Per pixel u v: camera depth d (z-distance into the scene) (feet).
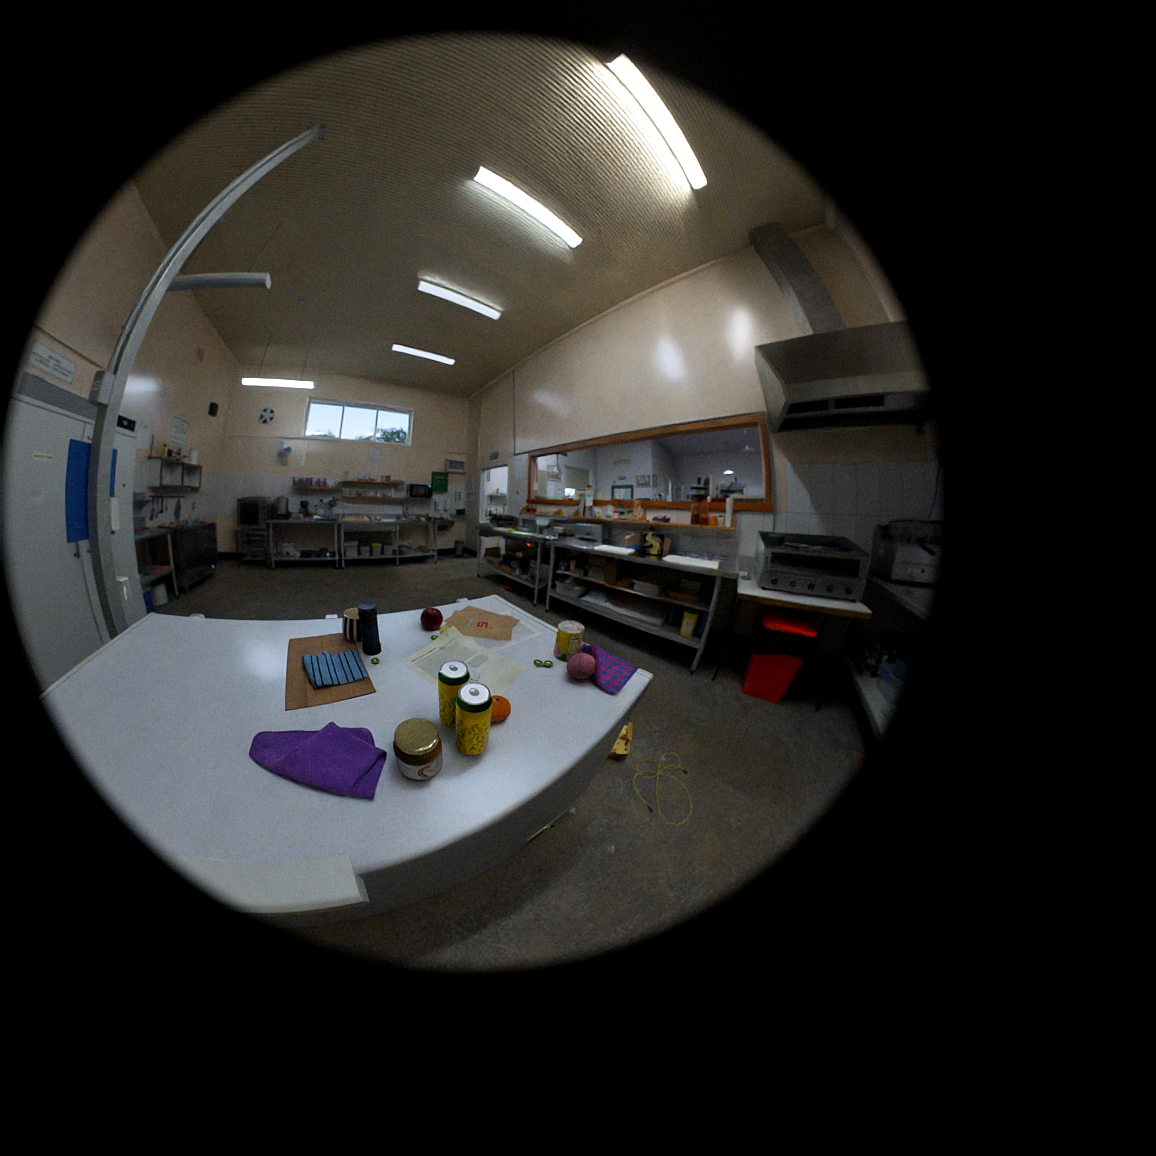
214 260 2.671
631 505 7.388
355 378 14.015
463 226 4.323
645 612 5.387
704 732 1.783
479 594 10.178
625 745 2.102
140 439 3.287
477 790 0.623
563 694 1.320
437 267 6.082
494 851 0.602
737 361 3.602
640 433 7.025
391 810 0.466
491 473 19.995
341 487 13.991
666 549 5.851
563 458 25.020
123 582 0.757
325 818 0.333
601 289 6.261
